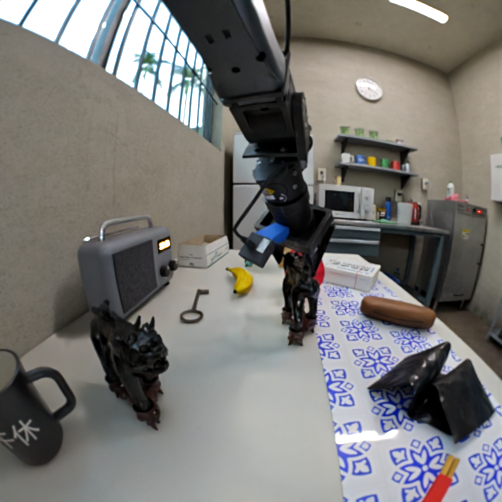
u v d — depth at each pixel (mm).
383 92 1548
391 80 1482
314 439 147
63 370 187
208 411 183
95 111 305
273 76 116
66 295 301
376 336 306
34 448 56
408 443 113
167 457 121
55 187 259
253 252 262
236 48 92
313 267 338
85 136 301
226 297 472
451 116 1438
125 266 324
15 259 188
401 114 1583
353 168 1791
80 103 257
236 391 215
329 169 1865
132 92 400
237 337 325
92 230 373
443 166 1639
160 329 331
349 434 145
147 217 454
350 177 1855
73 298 319
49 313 255
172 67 609
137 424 149
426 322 282
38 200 226
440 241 1378
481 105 958
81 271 285
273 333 337
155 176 605
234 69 114
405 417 146
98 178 369
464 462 60
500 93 627
